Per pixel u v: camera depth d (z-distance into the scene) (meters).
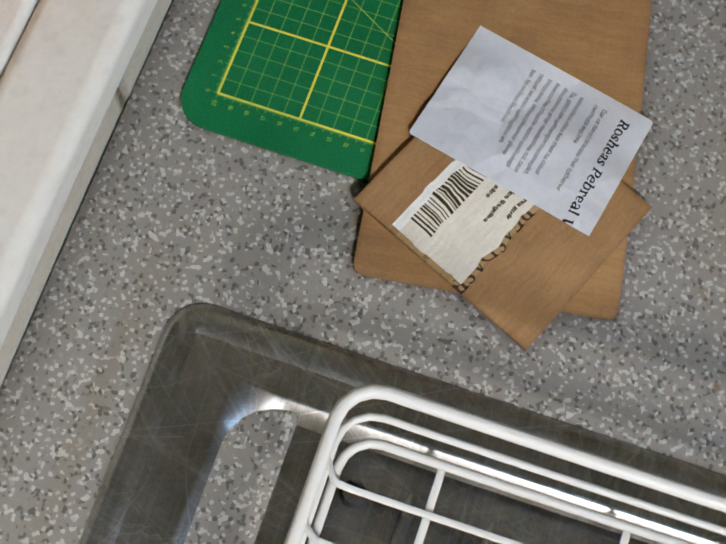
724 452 0.592
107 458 0.581
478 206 0.620
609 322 0.613
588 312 0.610
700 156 0.646
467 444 0.516
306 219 0.626
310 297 0.612
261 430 0.588
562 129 0.636
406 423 0.518
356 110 0.644
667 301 0.618
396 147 0.633
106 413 0.588
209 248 0.618
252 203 0.627
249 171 0.633
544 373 0.603
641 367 0.606
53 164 0.453
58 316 0.604
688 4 0.677
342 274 0.616
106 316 0.605
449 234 0.615
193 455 0.581
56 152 0.454
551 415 0.596
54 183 0.453
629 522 0.558
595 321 0.613
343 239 0.623
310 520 0.503
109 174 0.630
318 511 0.555
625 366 0.605
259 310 0.608
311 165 0.636
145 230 0.620
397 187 0.622
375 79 0.651
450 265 0.611
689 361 0.607
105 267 0.613
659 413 0.598
